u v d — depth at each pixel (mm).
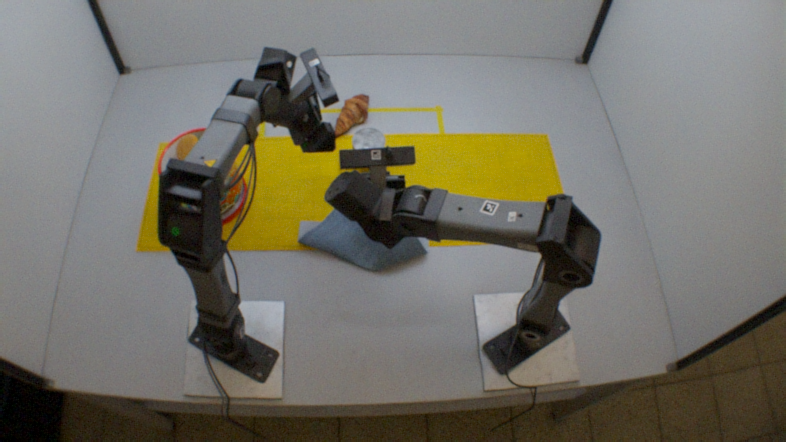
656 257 1146
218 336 887
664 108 1081
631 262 1152
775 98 699
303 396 975
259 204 1194
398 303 1085
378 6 1317
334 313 1068
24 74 906
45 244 1015
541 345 943
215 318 847
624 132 1293
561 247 647
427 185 1239
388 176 920
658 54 1081
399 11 1335
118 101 1358
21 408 1285
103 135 1292
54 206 1061
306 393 978
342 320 1061
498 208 720
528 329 909
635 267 1145
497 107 1381
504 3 1318
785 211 693
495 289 1108
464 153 1292
